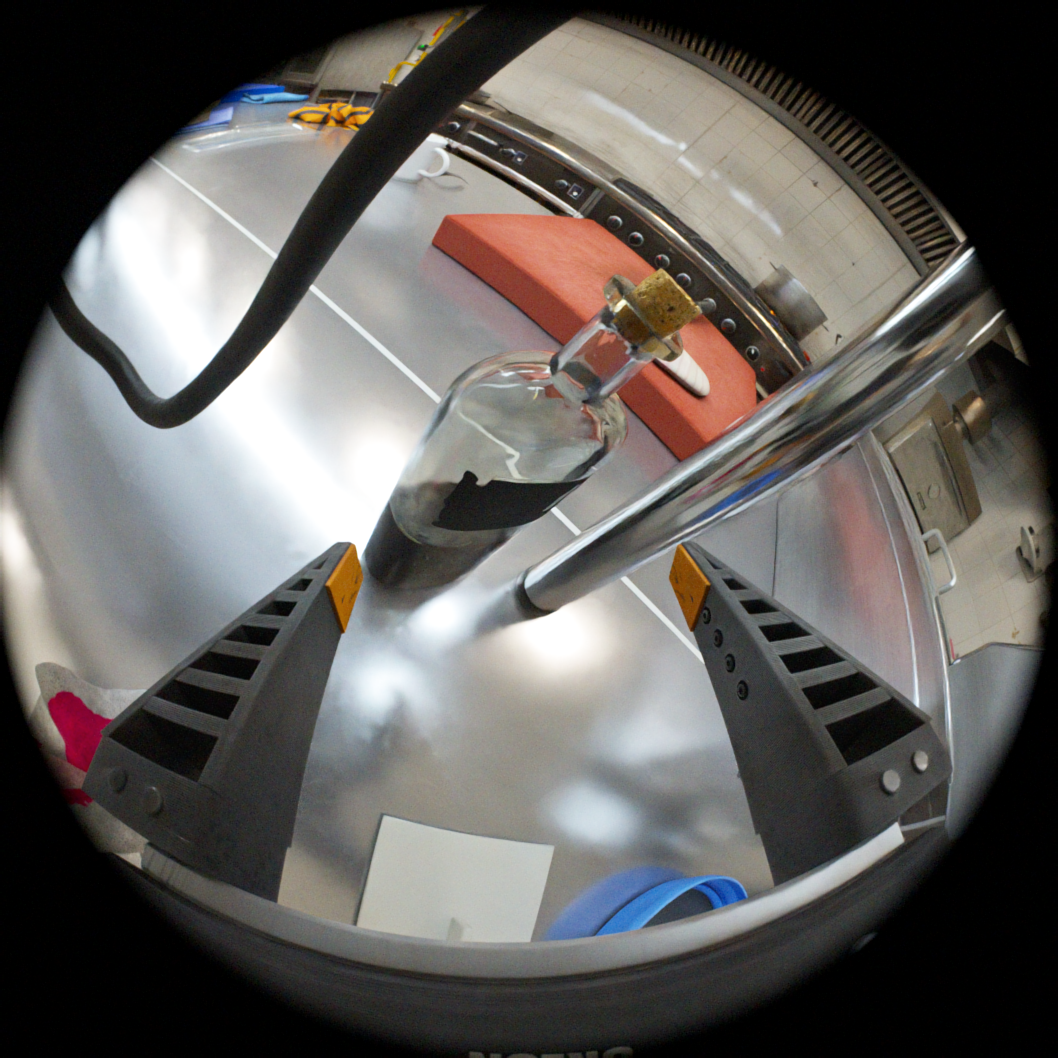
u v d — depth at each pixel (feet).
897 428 4.306
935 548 4.526
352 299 0.962
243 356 0.164
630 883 0.651
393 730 0.603
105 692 0.335
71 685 0.257
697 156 5.009
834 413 0.335
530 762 0.695
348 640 0.631
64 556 0.359
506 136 4.268
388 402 0.880
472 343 1.127
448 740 0.642
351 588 0.294
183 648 0.466
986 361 3.268
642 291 0.309
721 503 0.480
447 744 0.637
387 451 0.826
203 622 0.503
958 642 3.296
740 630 0.222
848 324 5.677
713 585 0.261
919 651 0.648
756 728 0.189
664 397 1.316
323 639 0.244
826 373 0.331
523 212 2.029
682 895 0.675
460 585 0.787
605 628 0.926
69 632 0.329
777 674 0.180
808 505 1.594
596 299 1.410
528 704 0.748
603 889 0.620
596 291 1.459
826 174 3.758
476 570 0.819
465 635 0.747
